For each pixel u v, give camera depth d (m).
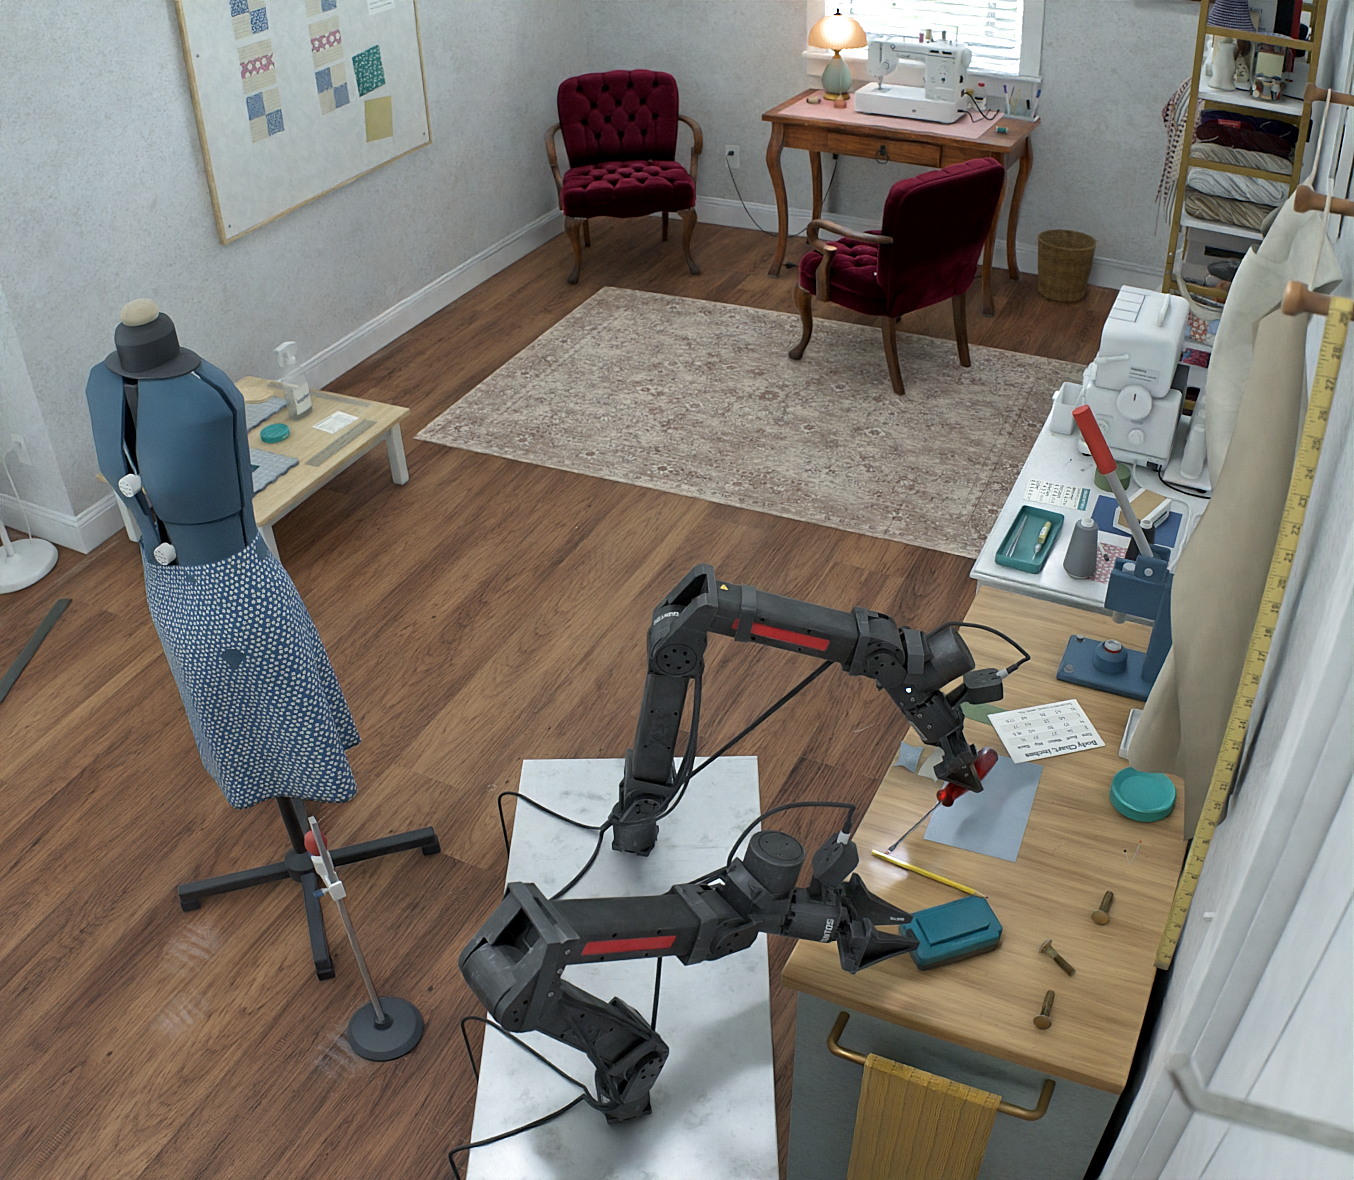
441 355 4.940
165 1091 2.280
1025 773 1.777
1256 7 2.909
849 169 5.622
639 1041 1.313
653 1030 1.310
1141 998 1.450
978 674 1.601
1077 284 5.175
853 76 5.334
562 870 1.708
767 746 3.068
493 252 5.578
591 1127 1.382
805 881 2.714
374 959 2.561
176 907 2.672
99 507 3.873
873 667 1.531
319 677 2.404
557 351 4.911
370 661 3.377
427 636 3.460
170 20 3.571
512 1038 1.480
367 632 3.482
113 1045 2.363
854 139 4.941
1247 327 1.545
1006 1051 1.409
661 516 3.920
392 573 3.713
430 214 5.100
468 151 5.214
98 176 3.514
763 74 5.531
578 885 1.685
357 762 3.054
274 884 2.731
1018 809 1.720
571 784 1.844
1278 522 1.151
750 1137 1.366
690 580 1.514
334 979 2.517
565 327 5.097
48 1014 2.419
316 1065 2.342
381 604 3.588
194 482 1.974
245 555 2.128
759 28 5.406
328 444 3.834
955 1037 1.436
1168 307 2.442
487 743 3.102
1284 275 1.479
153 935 2.605
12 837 2.841
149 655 3.421
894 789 1.763
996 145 4.655
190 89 3.733
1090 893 1.591
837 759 3.023
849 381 4.627
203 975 2.519
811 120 4.957
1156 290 4.966
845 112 5.037
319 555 3.805
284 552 3.825
